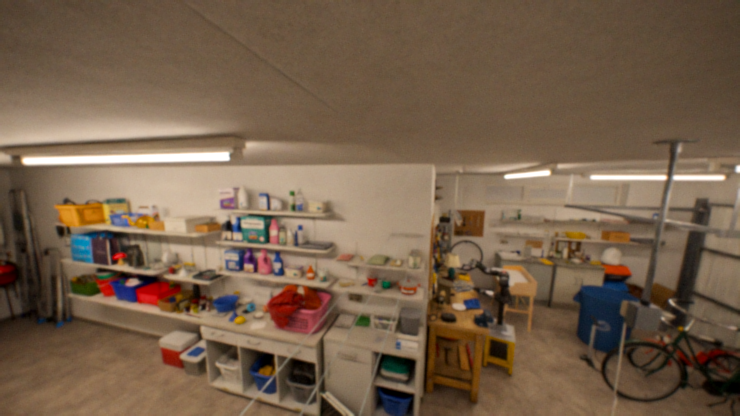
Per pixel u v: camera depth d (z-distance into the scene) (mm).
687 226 2061
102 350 3312
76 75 397
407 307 2442
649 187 4222
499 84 418
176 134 895
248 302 2881
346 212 2462
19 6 240
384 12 244
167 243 3184
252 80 411
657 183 4185
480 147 1148
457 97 483
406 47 306
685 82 403
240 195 2566
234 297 2789
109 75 396
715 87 422
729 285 3260
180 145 988
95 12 248
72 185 3535
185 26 269
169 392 2664
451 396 2646
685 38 282
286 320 2215
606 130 764
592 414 2454
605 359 2627
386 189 2317
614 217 4419
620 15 245
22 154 1276
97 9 243
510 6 234
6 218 3907
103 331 3728
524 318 4195
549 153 1348
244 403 2540
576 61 337
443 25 263
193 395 2630
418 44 299
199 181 2902
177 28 272
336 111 586
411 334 2256
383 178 2309
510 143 1027
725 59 328
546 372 2996
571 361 3186
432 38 287
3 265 3756
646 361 3198
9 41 301
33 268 3913
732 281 3230
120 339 3544
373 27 267
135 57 337
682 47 301
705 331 3517
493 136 878
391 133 841
